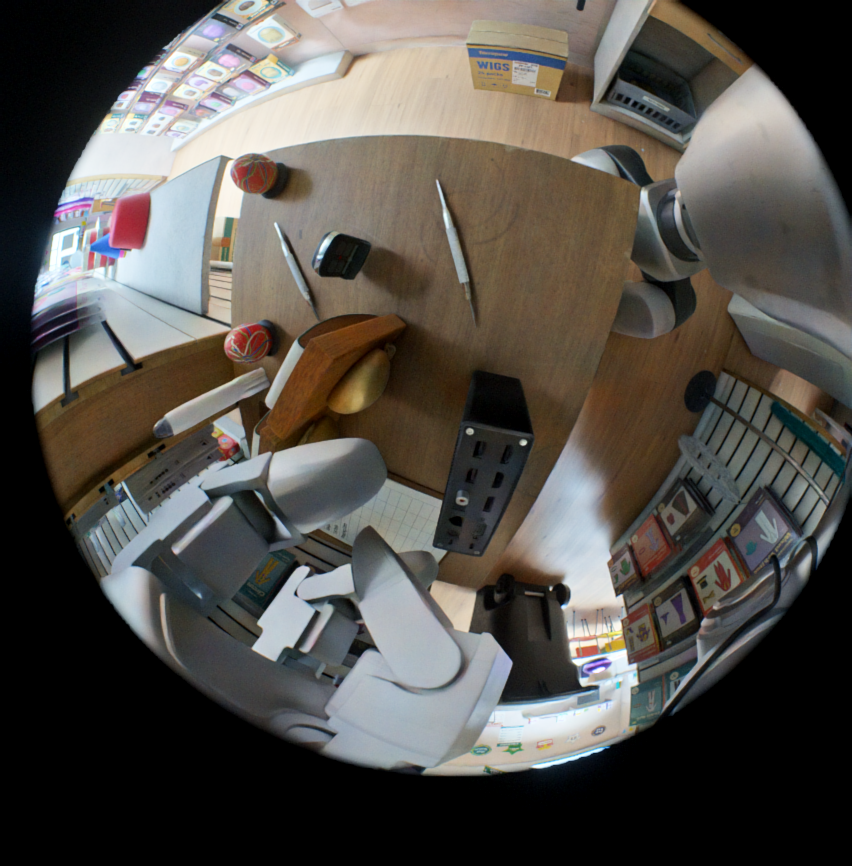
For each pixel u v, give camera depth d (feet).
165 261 0.947
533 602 4.426
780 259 0.219
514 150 0.547
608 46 1.137
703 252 0.527
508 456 0.479
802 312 0.195
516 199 0.587
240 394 0.748
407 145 0.582
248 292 0.797
